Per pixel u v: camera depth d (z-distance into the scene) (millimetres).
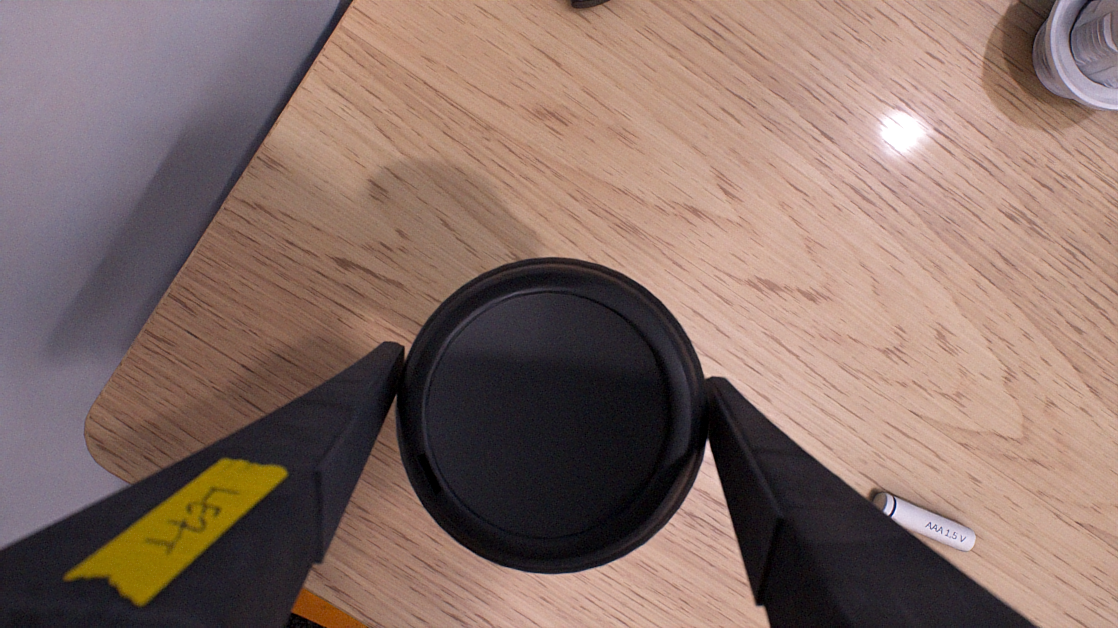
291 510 95
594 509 136
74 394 380
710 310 302
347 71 288
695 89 295
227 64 322
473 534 133
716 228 299
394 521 302
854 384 307
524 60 291
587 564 142
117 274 345
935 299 306
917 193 302
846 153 300
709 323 302
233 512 89
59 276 304
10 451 357
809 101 297
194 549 81
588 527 136
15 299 287
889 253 304
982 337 308
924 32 298
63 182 270
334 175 291
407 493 301
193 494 92
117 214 315
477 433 137
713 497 308
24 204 259
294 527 96
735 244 300
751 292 302
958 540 303
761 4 294
